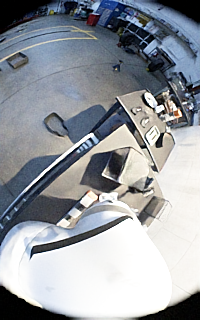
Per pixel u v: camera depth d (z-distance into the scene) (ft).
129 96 1.726
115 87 4.721
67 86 3.558
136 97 1.818
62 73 3.379
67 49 3.266
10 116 2.449
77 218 0.651
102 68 4.402
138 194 0.920
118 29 4.885
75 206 0.622
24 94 2.648
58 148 3.479
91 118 4.075
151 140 1.868
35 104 2.972
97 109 4.205
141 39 5.693
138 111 1.729
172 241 0.736
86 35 3.770
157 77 7.667
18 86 2.397
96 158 0.738
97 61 4.261
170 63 6.686
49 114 3.081
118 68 4.664
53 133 3.391
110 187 0.782
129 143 0.877
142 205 0.952
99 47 4.373
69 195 0.640
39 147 3.145
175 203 1.311
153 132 1.961
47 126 3.068
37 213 0.518
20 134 2.756
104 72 4.450
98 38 4.370
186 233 0.680
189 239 0.558
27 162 2.908
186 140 2.585
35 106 2.982
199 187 1.113
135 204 0.904
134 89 5.417
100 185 0.746
